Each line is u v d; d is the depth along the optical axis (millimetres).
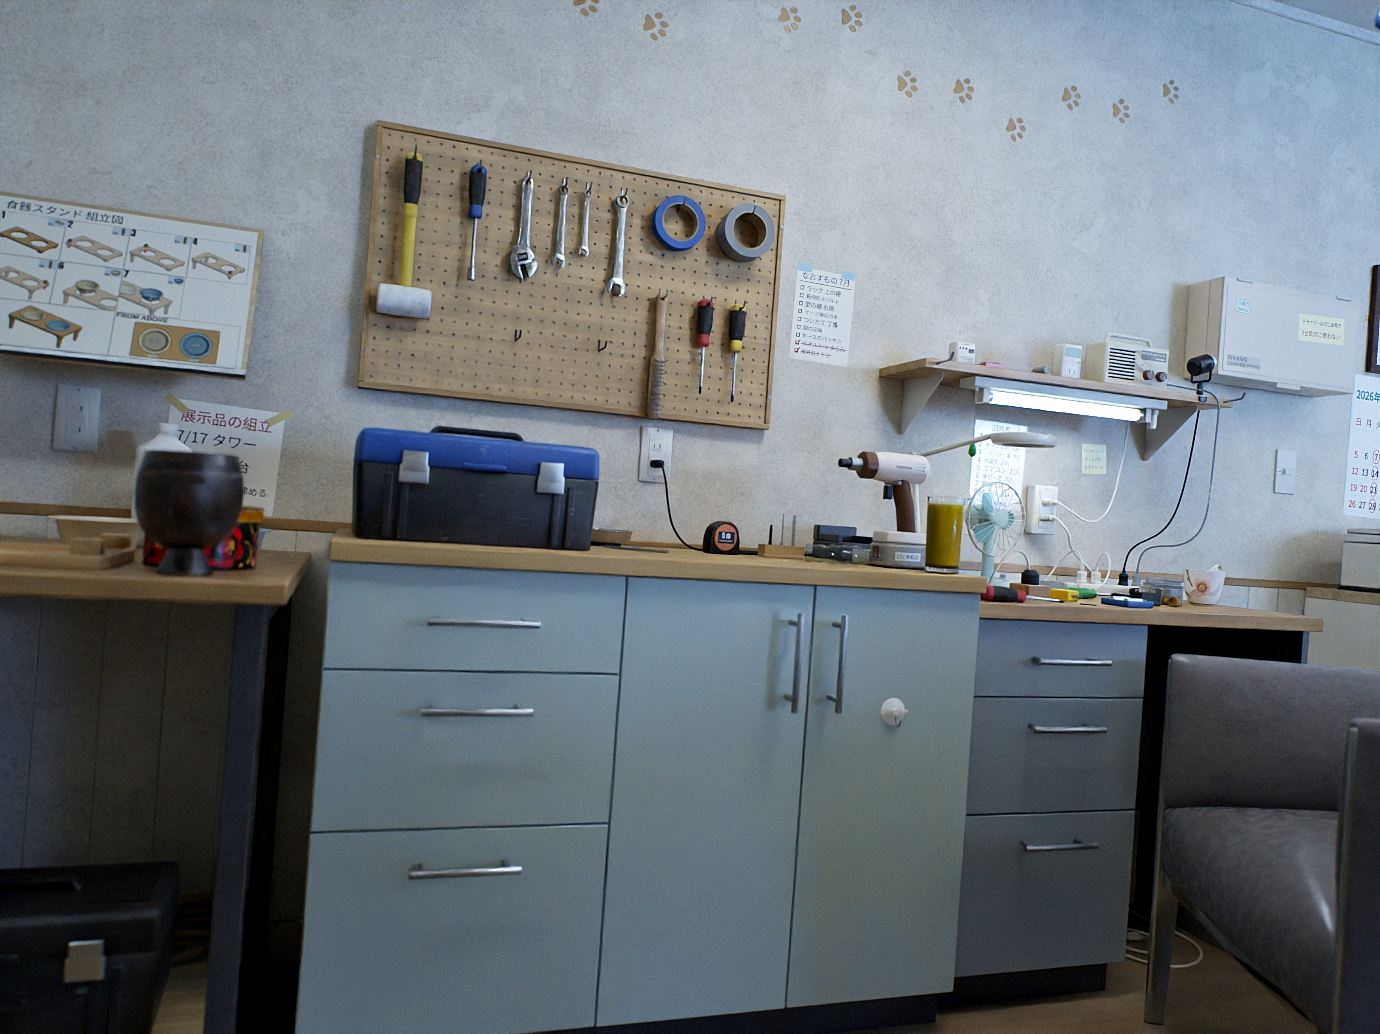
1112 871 1996
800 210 2245
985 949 1903
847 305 2286
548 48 2058
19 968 1281
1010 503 2435
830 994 1744
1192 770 1880
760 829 1696
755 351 2192
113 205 1812
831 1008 1801
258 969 1850
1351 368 2631
